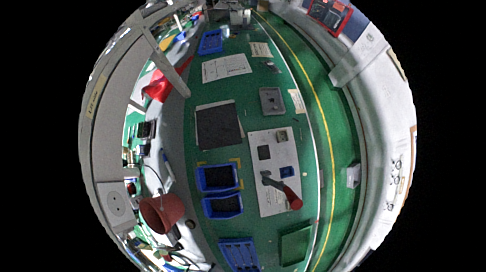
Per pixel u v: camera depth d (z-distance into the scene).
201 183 0.381
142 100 0.512
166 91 0.519
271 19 2.126
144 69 0.589
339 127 1.378
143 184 0.412
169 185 0.429
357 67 0.724
